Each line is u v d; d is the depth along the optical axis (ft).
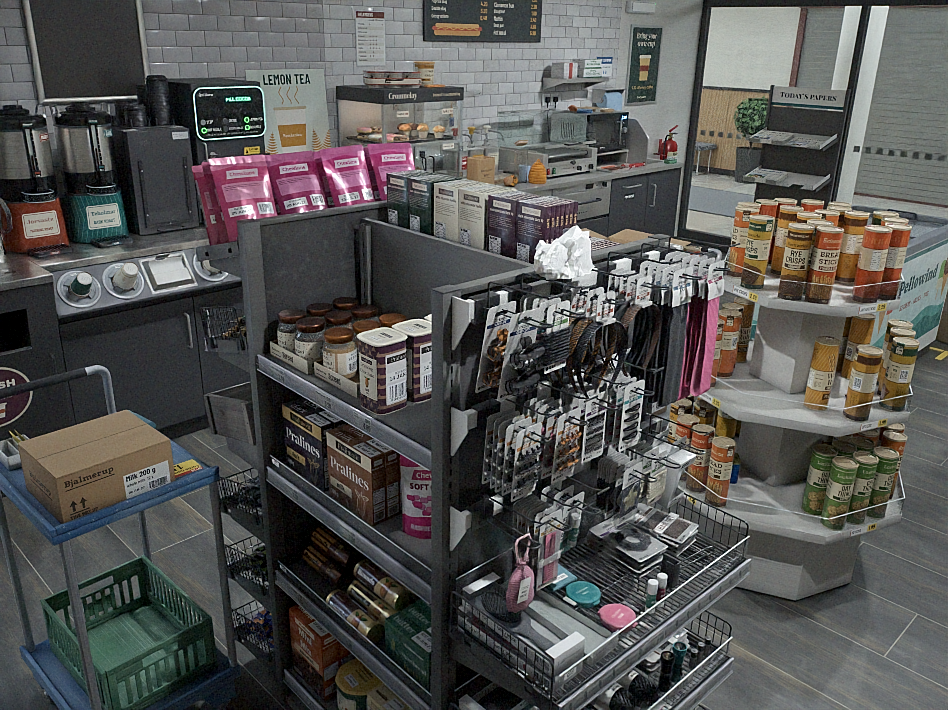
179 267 11.771
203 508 10.979
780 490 9.516
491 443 4.555
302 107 15.053
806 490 9.032
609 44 20.853
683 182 25.162
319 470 6.172
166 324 12.001
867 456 8.729
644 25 21.614
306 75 14.987
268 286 6.103
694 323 5.372
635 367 5.387
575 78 19.423
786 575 9.279
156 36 12.956
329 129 15.696
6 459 6.518
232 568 7.822
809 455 9.652
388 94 14.451
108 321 11.379
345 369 5.694
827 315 8.952
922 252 14.656
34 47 11.745
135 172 11.903
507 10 17.984
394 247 6.237
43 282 10.228
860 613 9.219
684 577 5.430
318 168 6.920
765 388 9.287
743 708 7.875
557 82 19.208
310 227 6.209
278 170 6.528
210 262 6.515
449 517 4.862
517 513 4.599
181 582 9.504
